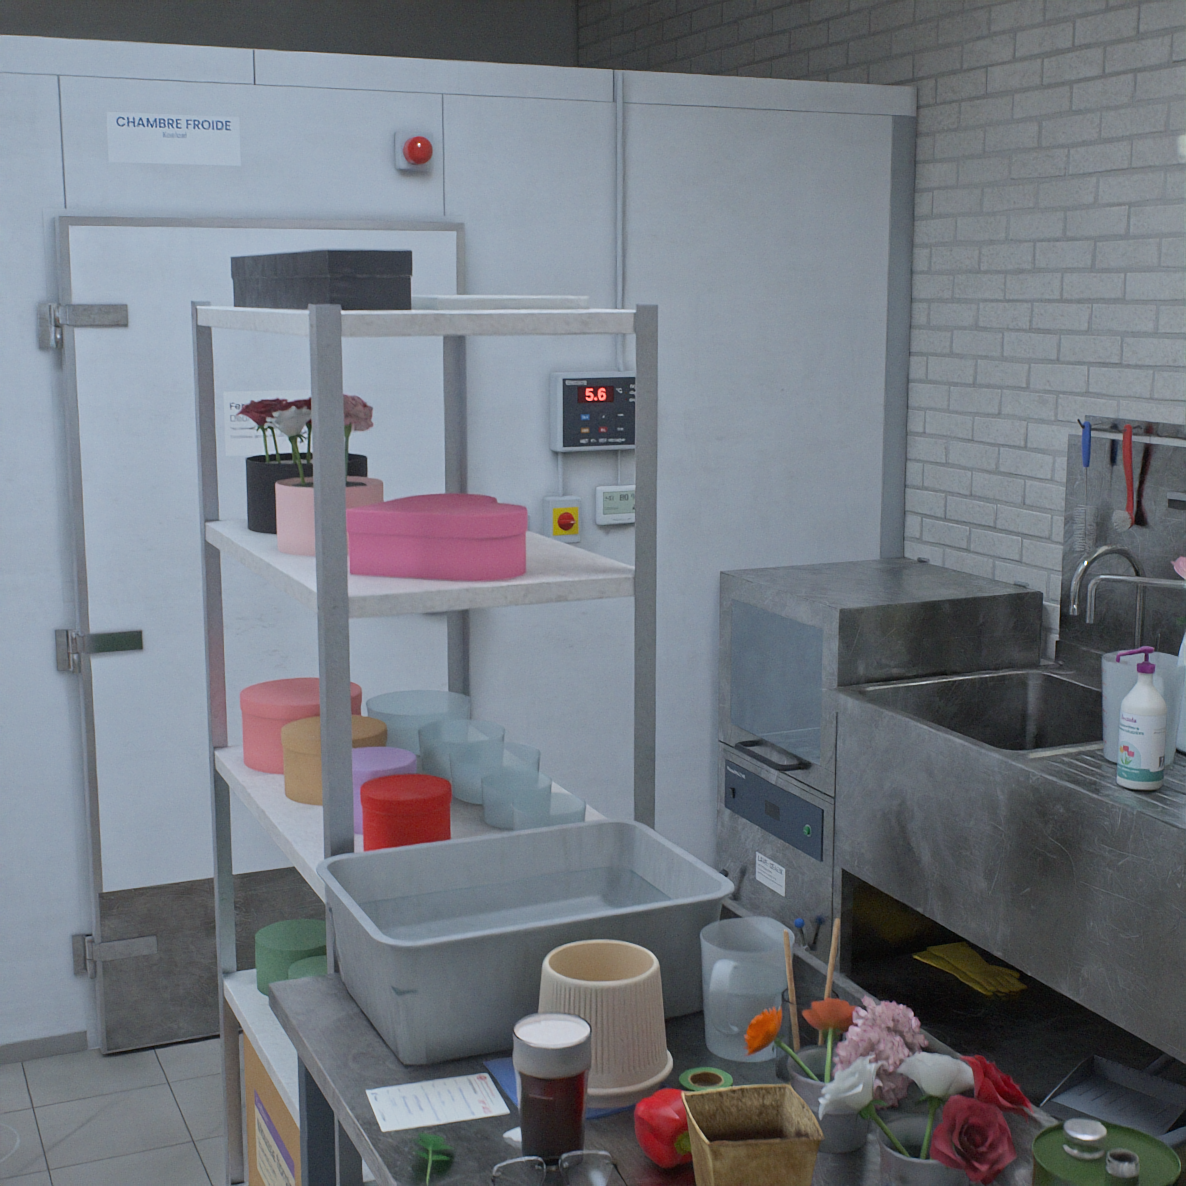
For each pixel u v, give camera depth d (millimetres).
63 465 3922
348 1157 2441
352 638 4196
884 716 3818
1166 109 3836
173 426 3940
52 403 3892
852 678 4084
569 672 4532
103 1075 4025
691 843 4770
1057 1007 3924
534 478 4404
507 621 4436
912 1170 1685
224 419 3985
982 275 4488
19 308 3832
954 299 4610
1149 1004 3094
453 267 4153
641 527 2473
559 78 4262
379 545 2462
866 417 4784
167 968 4136
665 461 4550
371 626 4212
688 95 4411
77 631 3946
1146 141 3898
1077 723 4098
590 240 4364
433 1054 2067
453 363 3206
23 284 3827
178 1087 3964
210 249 3911
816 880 4222
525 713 4499
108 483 3901
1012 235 4363
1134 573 4023
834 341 4703
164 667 4019
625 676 4602
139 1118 3816
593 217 4357
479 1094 1996
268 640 4111
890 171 4691
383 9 6409
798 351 4662
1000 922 3487
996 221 4420
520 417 4362
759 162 4524
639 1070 1955
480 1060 2085
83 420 3857
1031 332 4324
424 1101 1979
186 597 4014
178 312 3904
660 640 4629
